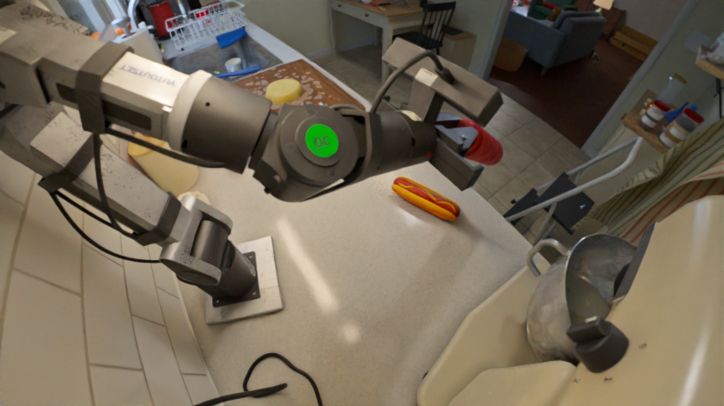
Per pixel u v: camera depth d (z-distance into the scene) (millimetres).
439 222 512
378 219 514
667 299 111
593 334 121
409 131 224
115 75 114
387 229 502
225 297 404
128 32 455
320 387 346
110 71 113
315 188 180
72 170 160
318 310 414
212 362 355
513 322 367
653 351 94
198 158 157
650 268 148
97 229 261
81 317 175
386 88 175
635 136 902
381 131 201
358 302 424
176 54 1051
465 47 2405
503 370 260
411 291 435
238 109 146
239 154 155
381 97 180
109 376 170
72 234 211
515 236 496
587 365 120
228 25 1256
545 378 175
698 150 534
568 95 2662
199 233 306
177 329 340
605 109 2576
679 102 1214
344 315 411
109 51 114
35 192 177
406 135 222
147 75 128
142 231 239
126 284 273
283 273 448
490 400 213
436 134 247
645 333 106
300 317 407
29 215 161
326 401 335
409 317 410
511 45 2924
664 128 905
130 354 213
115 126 426
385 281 445
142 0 1132
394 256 471
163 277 387
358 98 748
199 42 1121
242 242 480
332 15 2422
